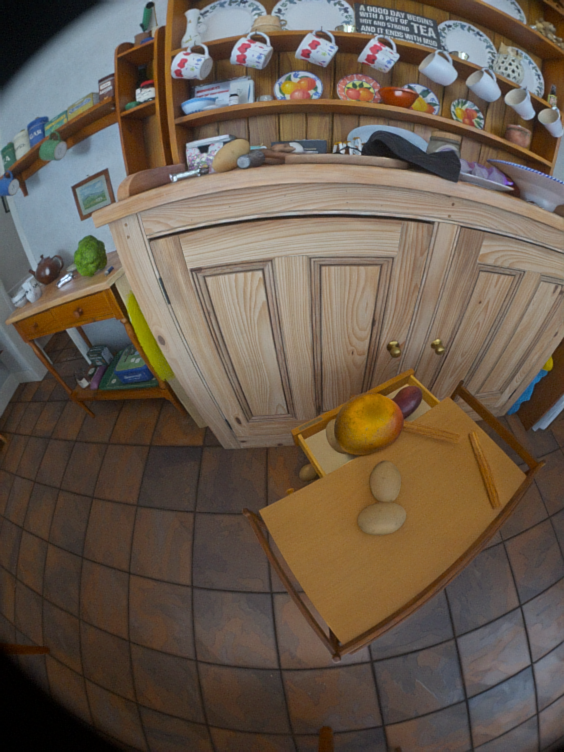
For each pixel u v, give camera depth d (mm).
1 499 488
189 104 389
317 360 710
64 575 436
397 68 443
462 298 599
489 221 441
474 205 415
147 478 876
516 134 524
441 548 370
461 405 1013
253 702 315
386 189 390
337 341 673
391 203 412
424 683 383
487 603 577
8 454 699
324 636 240
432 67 341
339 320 623
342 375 777
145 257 401
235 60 297
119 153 499
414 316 627
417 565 351
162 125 418
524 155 592
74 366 1309
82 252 506
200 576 642
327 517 416
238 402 793
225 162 341
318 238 453
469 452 510
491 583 632
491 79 336
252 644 492
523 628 462
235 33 269
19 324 509
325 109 528
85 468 831
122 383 989
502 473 468
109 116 358
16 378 1077
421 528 400
